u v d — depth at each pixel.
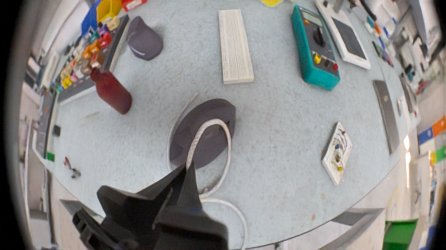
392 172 0.867
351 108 0.217
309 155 0.194
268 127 0.208
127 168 0.189
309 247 0.823
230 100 0.221
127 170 0.188
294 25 0.268
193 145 0.113
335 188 0.174
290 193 0.179
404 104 0.226
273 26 0.275
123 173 0.186
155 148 0.200
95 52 0.231
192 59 0.247
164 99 0.224
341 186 0.174
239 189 0.183
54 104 0.206
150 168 0.190
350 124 0.206
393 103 0.225
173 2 0.314
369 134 0.198
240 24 0.261
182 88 0.229
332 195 0.171
